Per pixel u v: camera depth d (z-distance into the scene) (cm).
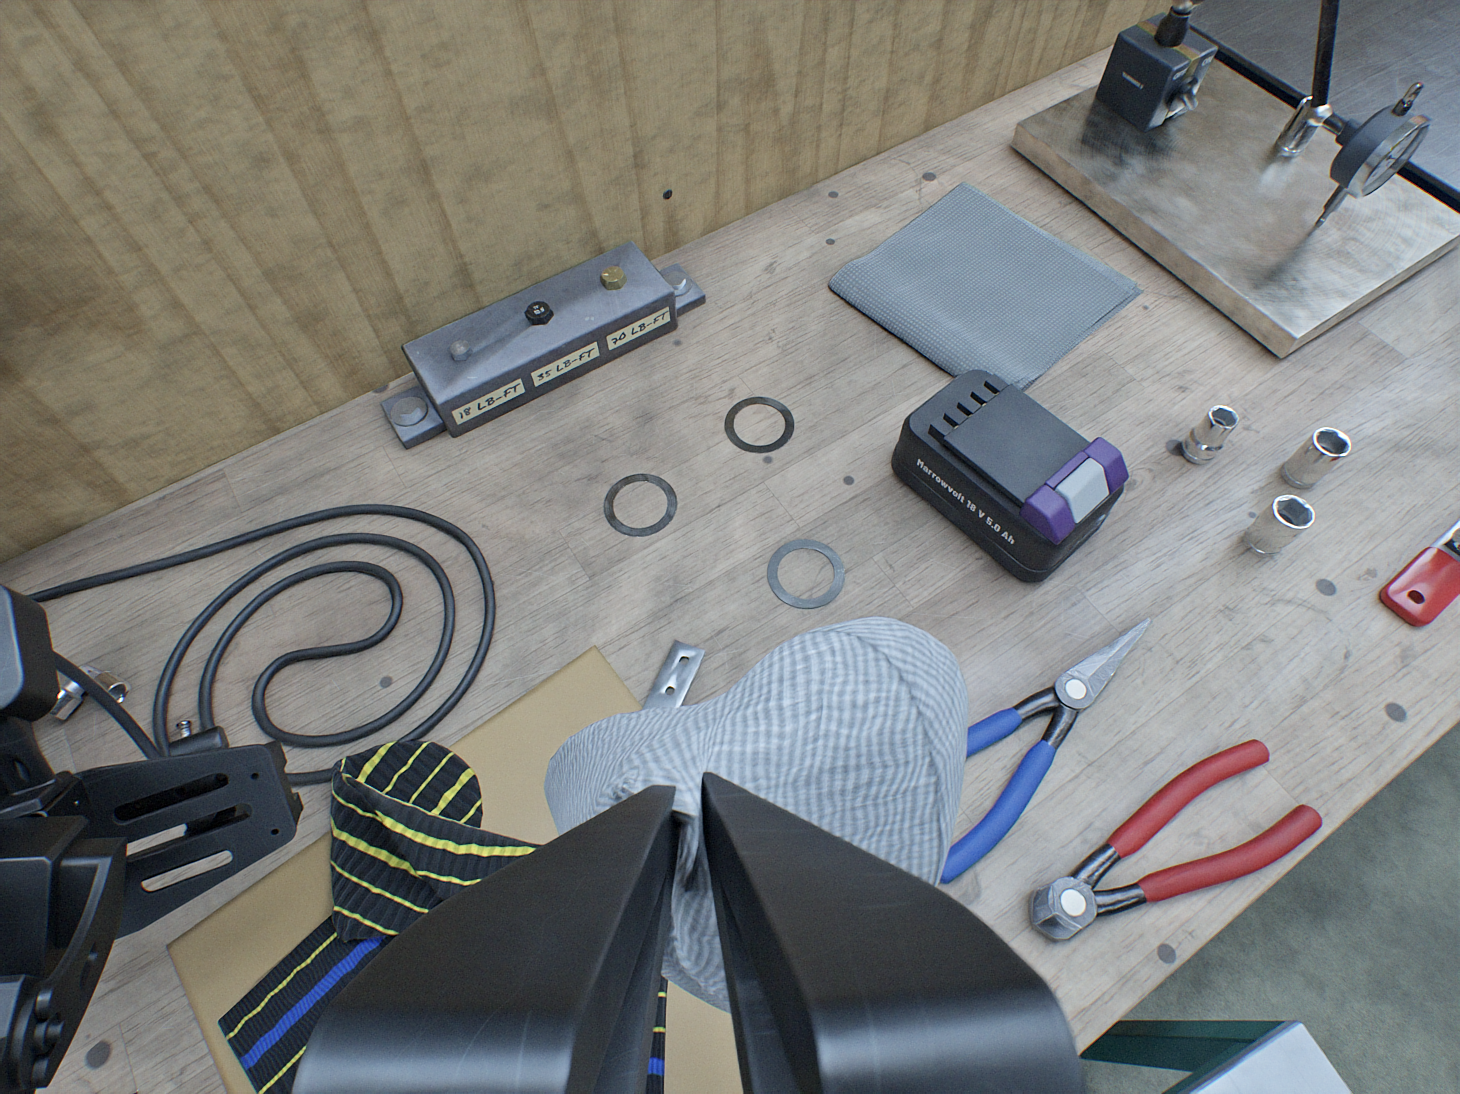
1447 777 135.1
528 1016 6.5
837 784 15.0
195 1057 41.4
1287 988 121.1
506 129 52.6
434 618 52.6
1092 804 46.7
